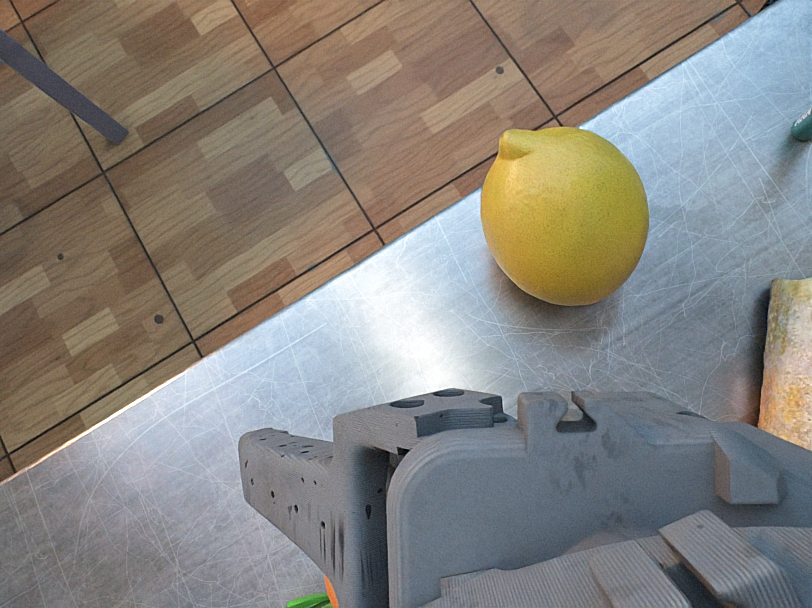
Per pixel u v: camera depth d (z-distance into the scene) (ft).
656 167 0.816
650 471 0.231
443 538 0.232
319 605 0.709
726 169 0.806
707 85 0.828
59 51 4.424
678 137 0.820
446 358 0.800
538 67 4.023
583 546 0.228
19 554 0.813
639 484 0.231
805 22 0.830
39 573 0.806
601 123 0.835
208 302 3.976
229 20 4.327
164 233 4.093
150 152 4.209
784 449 0.283
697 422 0.241
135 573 0.793
